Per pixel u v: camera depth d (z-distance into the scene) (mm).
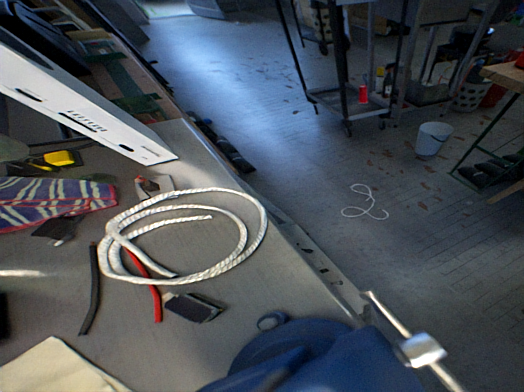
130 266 228
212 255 235
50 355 183
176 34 2610
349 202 1298
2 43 164
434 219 1239
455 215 1255
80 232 249
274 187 1355
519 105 1863
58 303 208
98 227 252
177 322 200
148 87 798
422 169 1449
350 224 1216
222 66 2191
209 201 274
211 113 1763
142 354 187
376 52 2392
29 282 218
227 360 185
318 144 1574
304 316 204
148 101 745
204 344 191
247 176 1402
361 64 2240
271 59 2282
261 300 211
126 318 201
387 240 1165
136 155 283
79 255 234
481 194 1339
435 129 1402
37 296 211
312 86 2001
